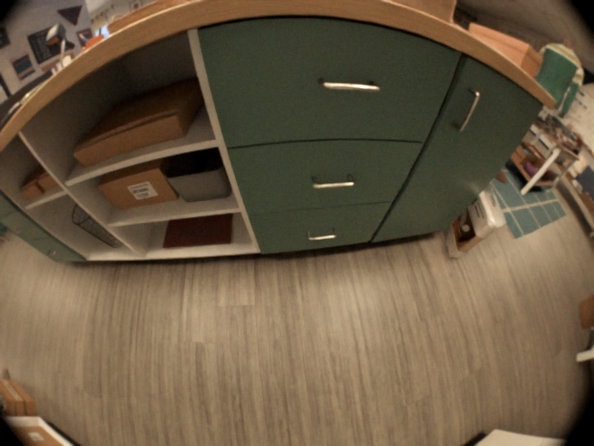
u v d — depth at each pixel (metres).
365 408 0.529
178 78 0.693
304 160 0.433
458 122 0.350
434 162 0.465
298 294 0.826
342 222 0.676
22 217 0.360
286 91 0.297
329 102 0.321
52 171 0.305
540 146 2.185
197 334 0.712
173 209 0.597
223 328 0.735
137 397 0.494
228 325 0.744
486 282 0.779
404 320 0.732
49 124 0.262
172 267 0.888
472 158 0.453
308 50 0.239
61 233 0.584
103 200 0.548
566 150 0.596
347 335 0.717
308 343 0.705
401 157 0.446
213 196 0.599
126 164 0.383
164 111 0.358
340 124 0.362
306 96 0.308
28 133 0.193
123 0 1.982
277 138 0.377
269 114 0.331
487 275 0.802
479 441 0.264
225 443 0.437
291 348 0.694
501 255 0.862
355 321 0.750
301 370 0.641
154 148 0.389
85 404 0.373
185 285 0.838
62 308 0.657
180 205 0.606
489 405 0.387
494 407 0.368
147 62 0.580
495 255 0.867
